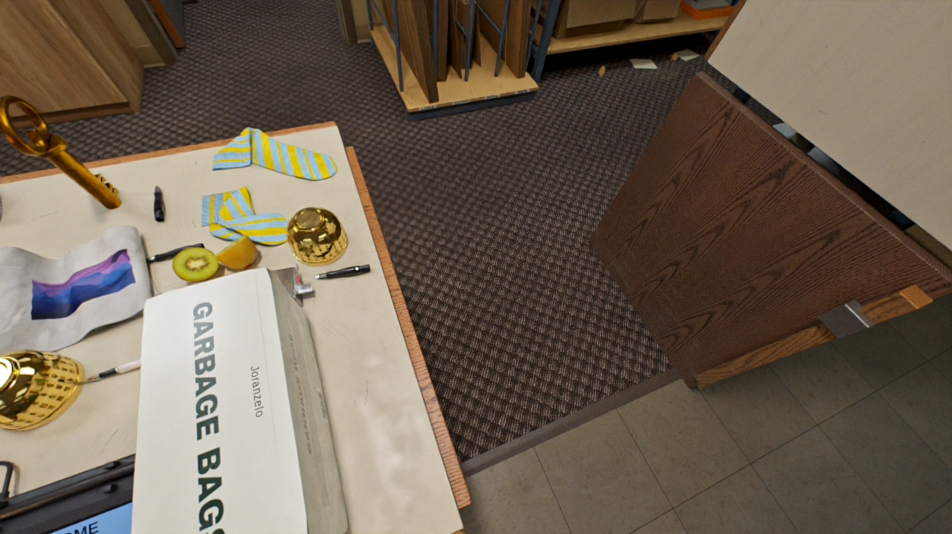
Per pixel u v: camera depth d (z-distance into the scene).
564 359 1.215
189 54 2.001
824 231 0.724
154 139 1.628
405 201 1.540
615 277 1.389
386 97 1.923
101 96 1.593
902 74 0.574
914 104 0.571
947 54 0.528
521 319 1.282
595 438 1.089
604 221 1.358
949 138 0.548
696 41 2.537
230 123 1.722
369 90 1.945
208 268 0.438
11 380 0.327
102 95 1.591
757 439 1.122
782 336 0.859
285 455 0.252
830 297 0.746
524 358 1.206
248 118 1.751
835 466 1.096
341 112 1.828
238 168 0.558
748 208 0.851
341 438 0.369
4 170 1.470
